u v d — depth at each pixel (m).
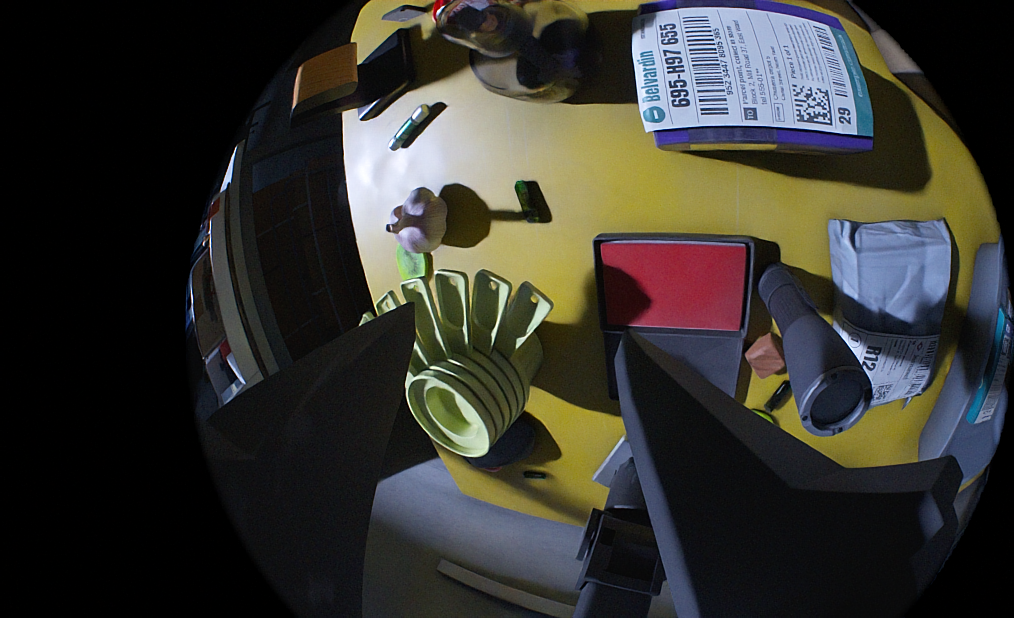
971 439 0.180
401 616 0.287
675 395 0.061
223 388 0.399
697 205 0.207
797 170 0.174
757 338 0.240
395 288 0.314
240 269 0.267
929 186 0.130
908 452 0.244
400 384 0.062
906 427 0.232
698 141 0.132
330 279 0.705
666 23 0.100
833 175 0.166
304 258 0.676
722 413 0.052
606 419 0.320
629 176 0.209
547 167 0.219
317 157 0.449
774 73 0.098
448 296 0.205
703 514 0.050
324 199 0.632
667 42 0.105
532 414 0.345
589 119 0.195
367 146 0.238
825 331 0.120
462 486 0.492
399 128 0.223
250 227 0.279
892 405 0.228
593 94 0.185
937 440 0.177
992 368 0.105
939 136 0.096
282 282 0.705
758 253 0.210
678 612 0.051
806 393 0.105
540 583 0.382
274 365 0.365
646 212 0.218
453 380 0.203
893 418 0.233
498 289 0.204
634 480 0.303
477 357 0.223
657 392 0.066
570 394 0.316
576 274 0.255
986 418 0.120
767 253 0.208
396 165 0.243
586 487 0.389
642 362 0.072
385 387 0.054
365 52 0.177
